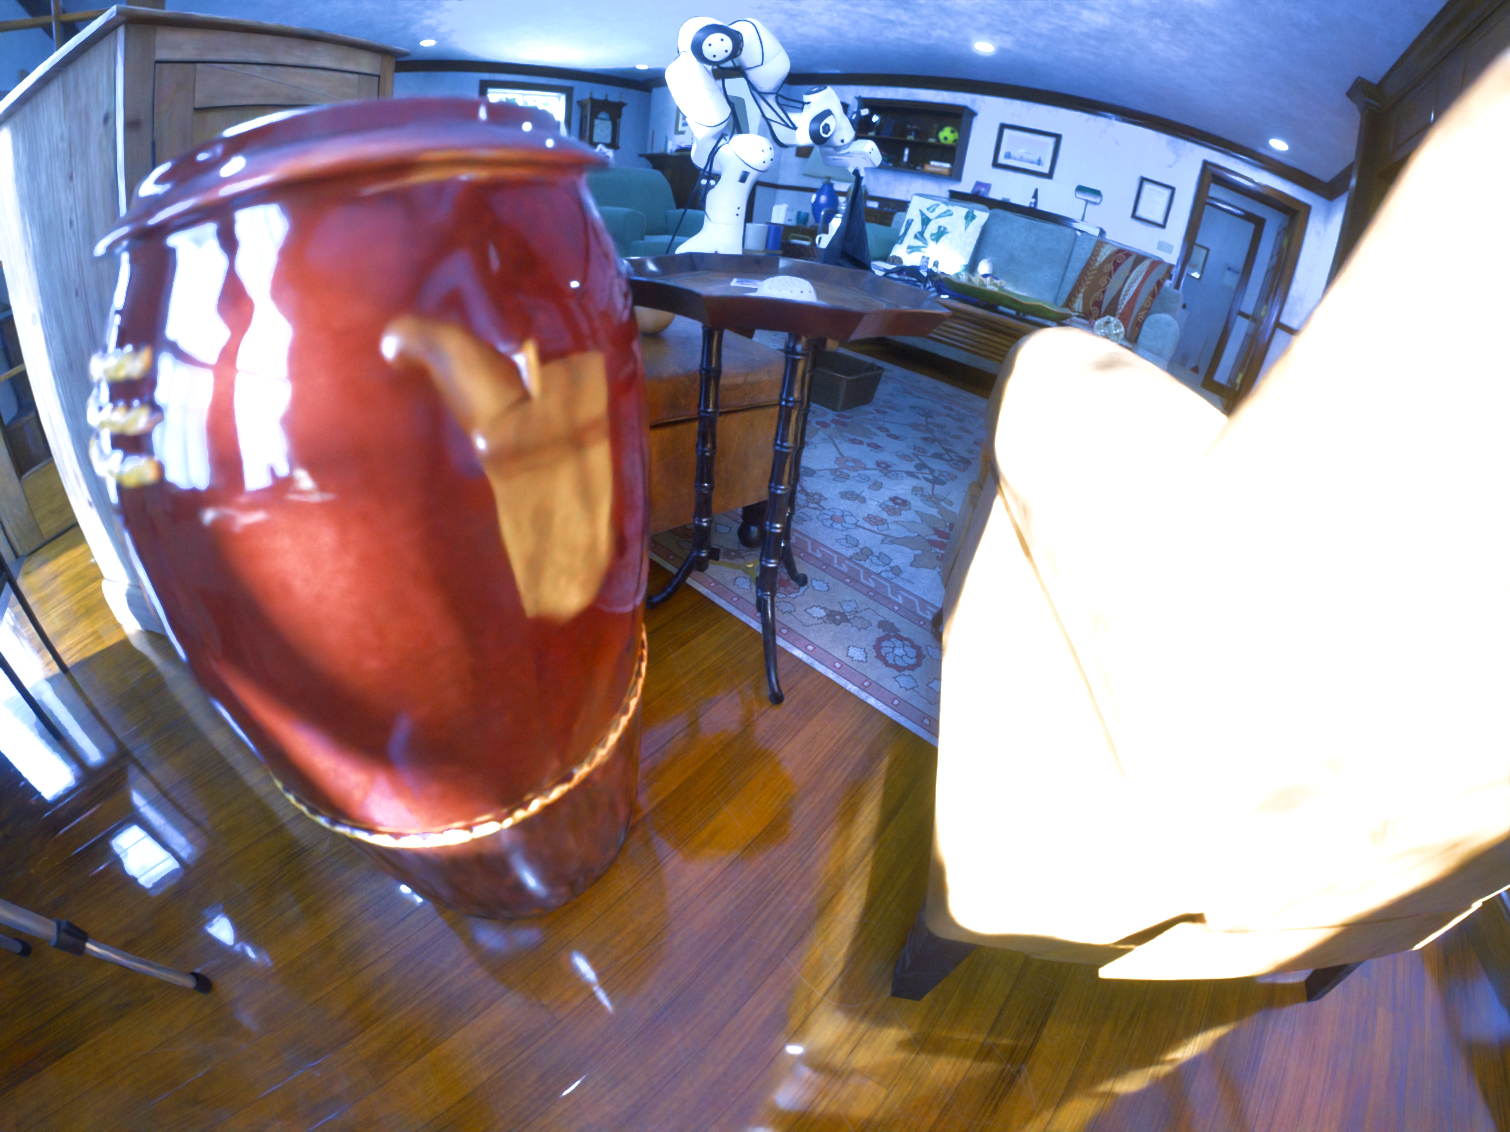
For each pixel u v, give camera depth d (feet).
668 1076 1.351
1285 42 3.507
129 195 0.850
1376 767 0.335
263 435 0.484
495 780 1.013
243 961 1.166
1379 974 1.287
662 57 14.603
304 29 1.281
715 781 2.368
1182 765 0.523
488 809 1.053
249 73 1.156
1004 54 9.790
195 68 0.825
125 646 2.054
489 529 0.739
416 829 0.989
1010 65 10.458
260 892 1.427
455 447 0.652
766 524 2.434
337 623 0.635
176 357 0.397
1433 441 0.260
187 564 0.500
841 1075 1.409
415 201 0.525
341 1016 1.190
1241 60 4.905
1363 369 0.359
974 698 1.735
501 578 0.790
